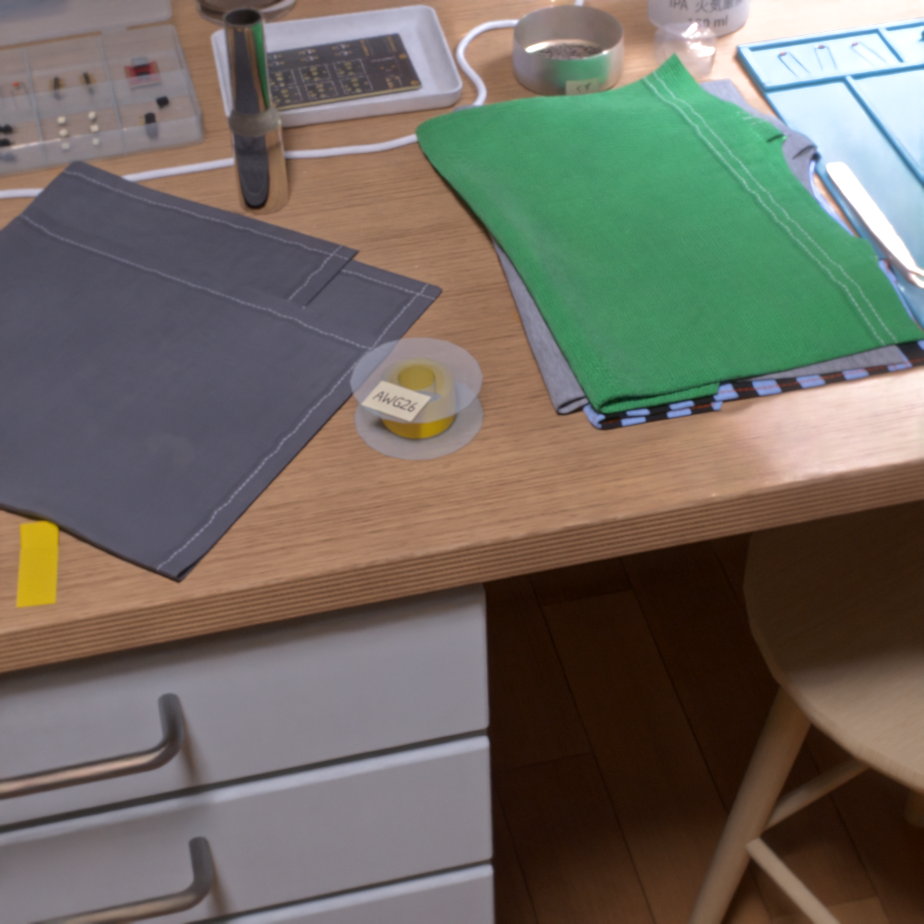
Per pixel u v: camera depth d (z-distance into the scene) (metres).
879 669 1.054
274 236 0.884
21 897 0.834
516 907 1.469
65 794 0.794
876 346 0.804
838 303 0.816
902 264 0.843
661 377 0.781
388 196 0.911
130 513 0.743
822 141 0.931
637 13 1.038
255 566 0.724
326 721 0.802
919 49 0.994
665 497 0.746
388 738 0.819
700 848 1.506
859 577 1.108
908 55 0.990
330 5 1.055
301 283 0.856
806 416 0.780
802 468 0.756
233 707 0.782
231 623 0.728
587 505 0.744
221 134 0.957
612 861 1.499
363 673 0.787
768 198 0.877
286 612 0.731
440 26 1.011
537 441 0.773
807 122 0.944
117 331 0.830
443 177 0.922
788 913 1.458
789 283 0.827
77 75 1.006
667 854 1.503
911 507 1.151
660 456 0.764
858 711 1.032
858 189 0.893
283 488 0.757
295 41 1.022
